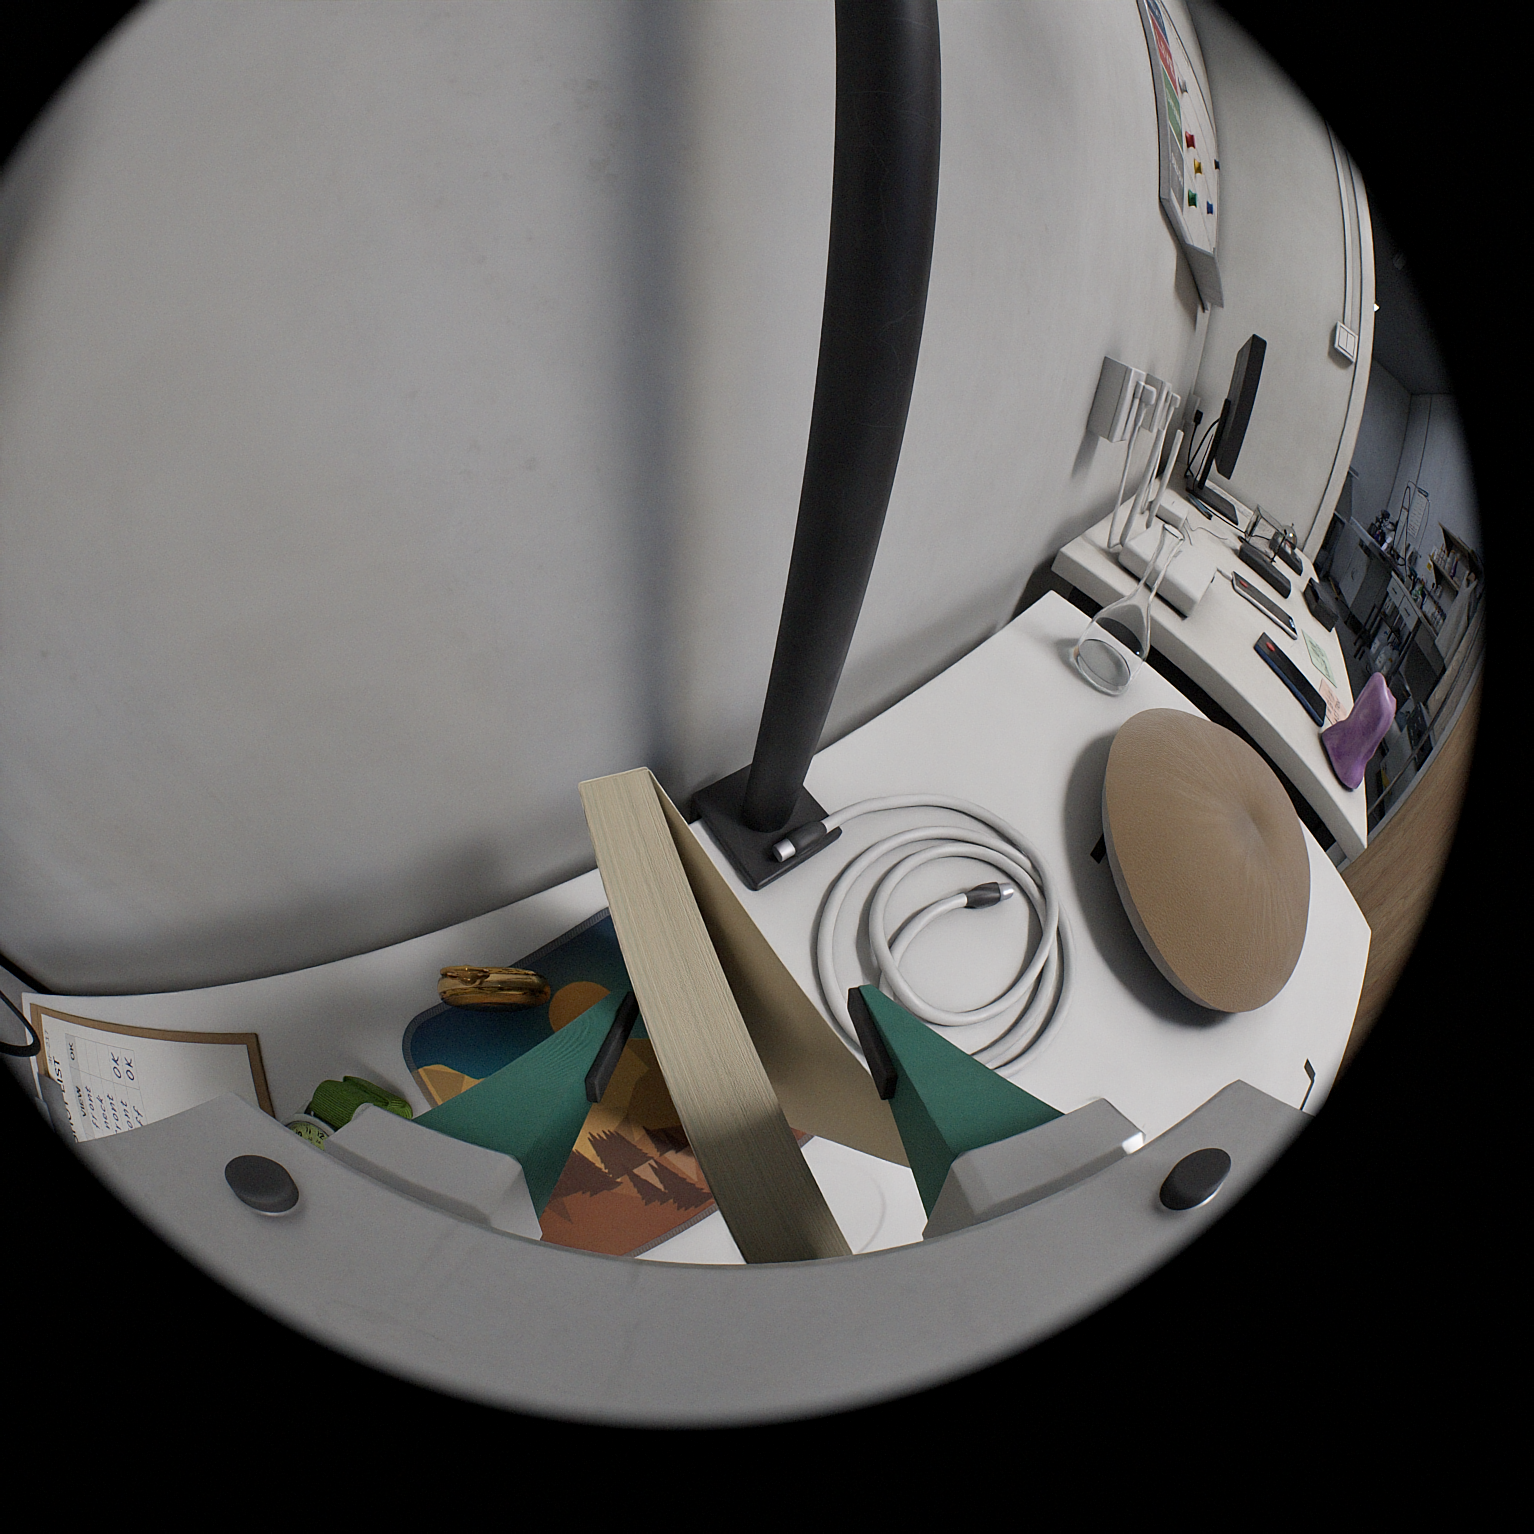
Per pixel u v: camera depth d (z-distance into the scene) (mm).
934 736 312
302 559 128
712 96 104
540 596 185
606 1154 126
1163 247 321
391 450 128
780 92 109
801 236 150
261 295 82
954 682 352
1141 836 188
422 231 97
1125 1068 111
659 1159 125
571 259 122
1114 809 214
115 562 86
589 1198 106
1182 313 483
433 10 52
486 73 74
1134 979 153
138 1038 83
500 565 169
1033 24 94
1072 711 322
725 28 86
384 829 207
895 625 359
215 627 119
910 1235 77
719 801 270
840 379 117
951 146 146
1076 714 319
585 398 151
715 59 94
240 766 146
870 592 311
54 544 66
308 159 66
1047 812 256
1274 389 579
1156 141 201
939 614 398
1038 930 197
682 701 269
